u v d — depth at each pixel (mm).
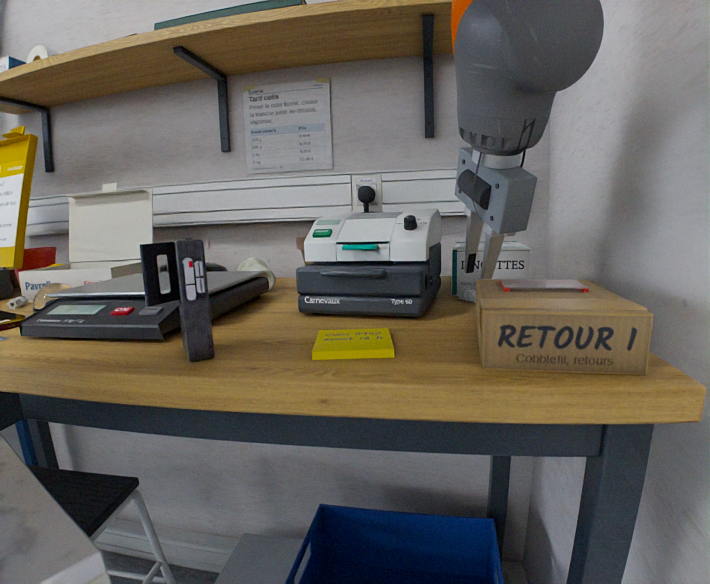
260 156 978
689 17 353
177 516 1231
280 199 944
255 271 701
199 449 1167
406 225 537
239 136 981
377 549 962
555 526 816
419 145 922
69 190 1081
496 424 350
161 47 761
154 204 994
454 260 666
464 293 620
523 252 636
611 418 296
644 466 329
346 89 923
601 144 609
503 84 393
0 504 265
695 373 385
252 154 980
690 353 394
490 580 852
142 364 381
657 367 326
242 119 972
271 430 385
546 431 345
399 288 508
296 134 955
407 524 933
